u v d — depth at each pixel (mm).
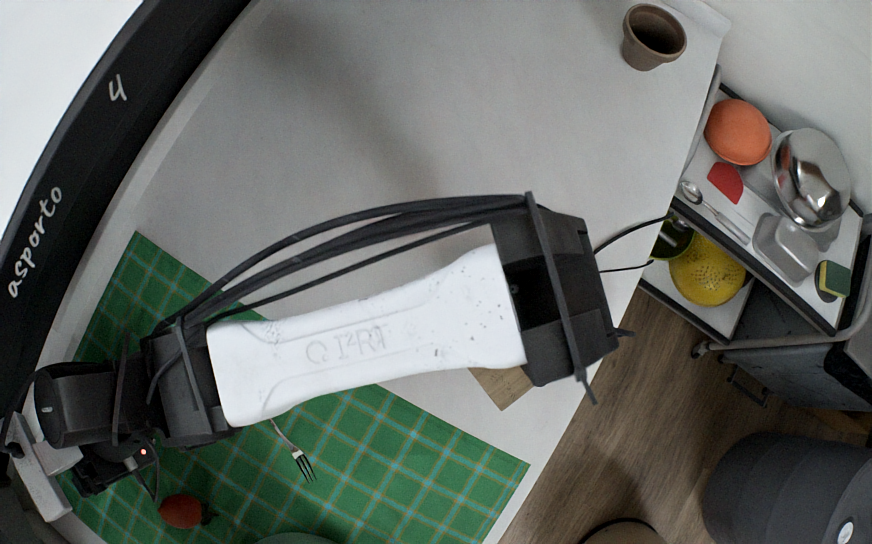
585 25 813
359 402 713
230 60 789
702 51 813
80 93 246
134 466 369
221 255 743
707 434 1578
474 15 810
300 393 282
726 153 888
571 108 785
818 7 593
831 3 561
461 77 790
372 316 277
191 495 685
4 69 249
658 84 798
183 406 292
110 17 253
